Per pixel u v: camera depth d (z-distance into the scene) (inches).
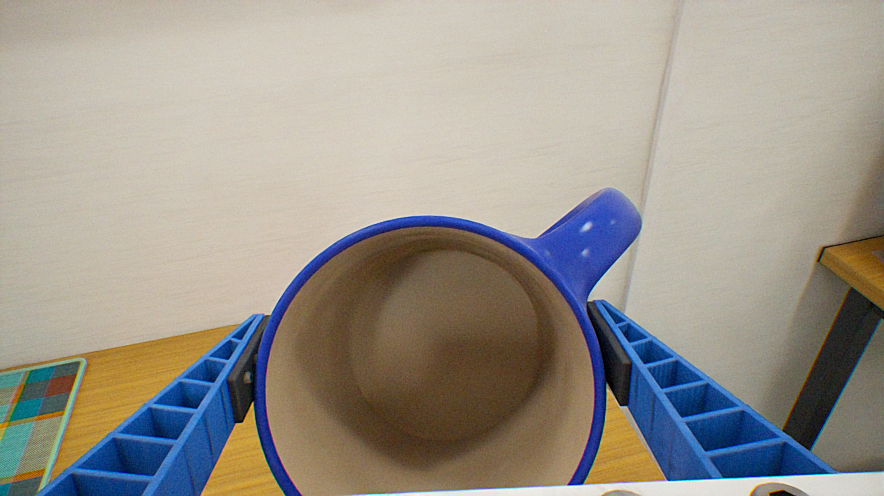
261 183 21.27
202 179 20.64
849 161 28.15
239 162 20.63
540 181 24.30
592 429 5.20
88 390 21.72
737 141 25.73
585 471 5.15
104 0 16.91
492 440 8.23
